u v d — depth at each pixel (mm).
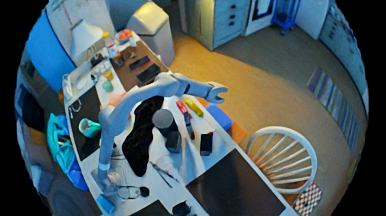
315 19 1842
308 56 1990
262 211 542
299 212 736
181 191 628
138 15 1211
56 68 1209
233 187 619
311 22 1994
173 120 642
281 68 1865
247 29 1993
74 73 1038
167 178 660
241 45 2087
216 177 649
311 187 822
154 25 1327
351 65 1543
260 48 2053
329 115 1480
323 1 1268
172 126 653
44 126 1651
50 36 881
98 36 835
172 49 1865
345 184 880
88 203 1160
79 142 751
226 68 1889
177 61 1987
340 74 1809
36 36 667
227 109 1631
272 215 520
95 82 939
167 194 623
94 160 702
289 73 1822
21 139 857
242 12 1726
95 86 937
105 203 568
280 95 1671
